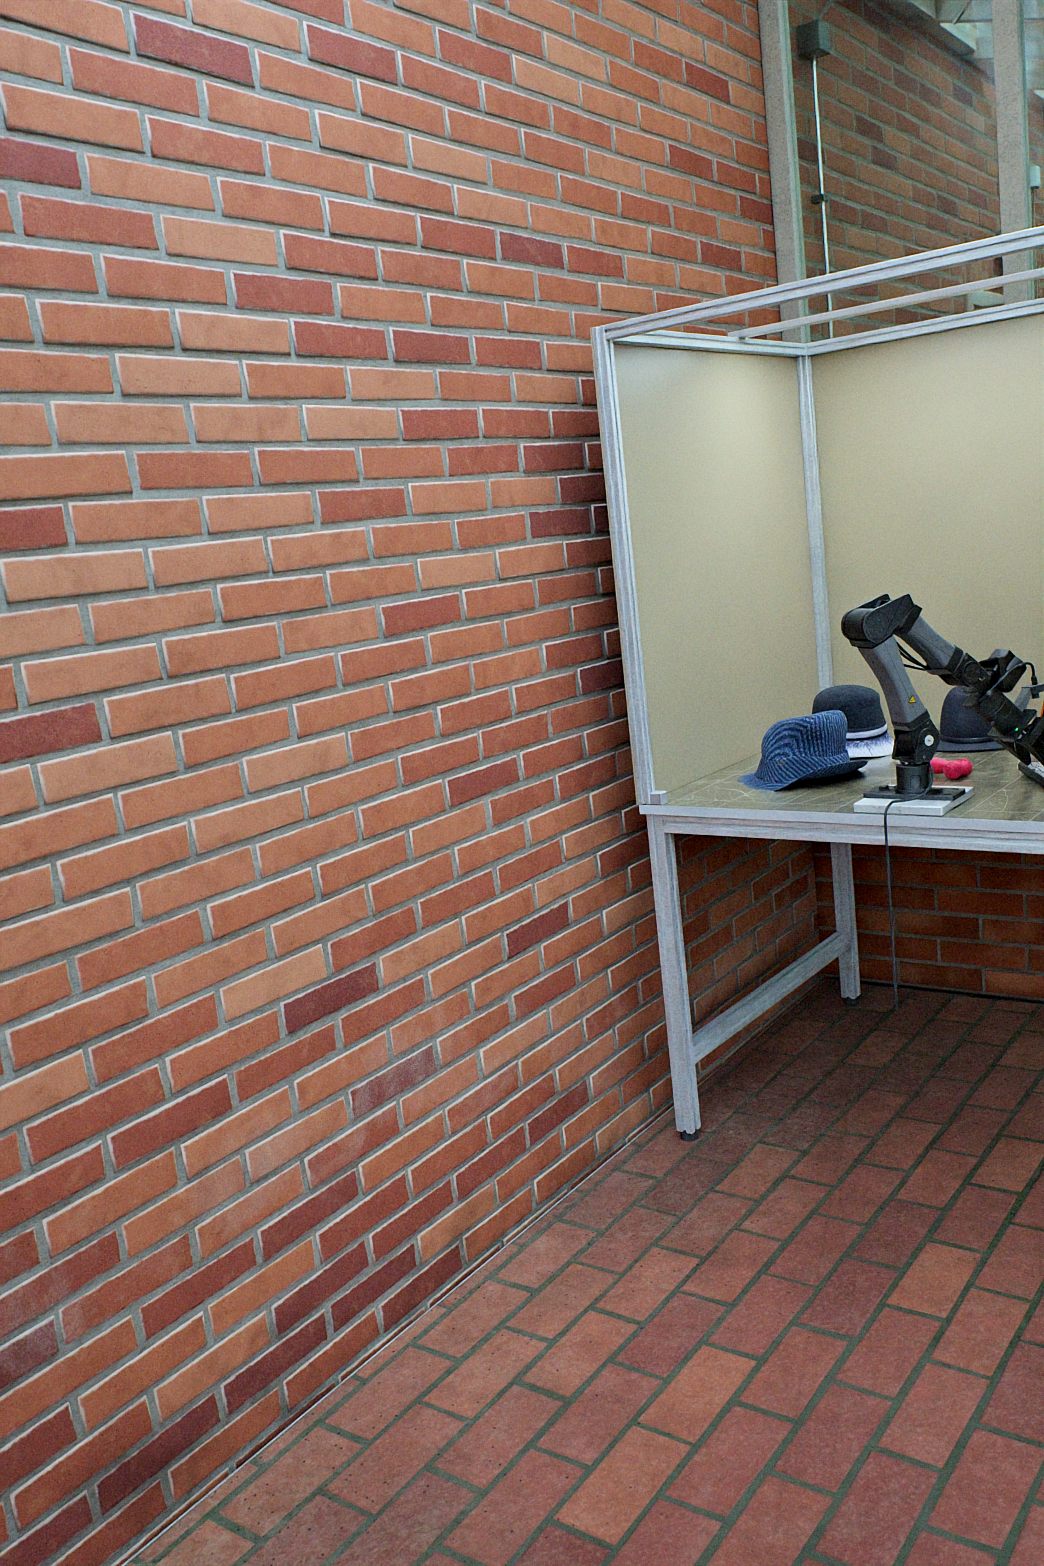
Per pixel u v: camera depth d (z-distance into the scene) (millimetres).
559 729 2909
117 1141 1982
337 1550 1963
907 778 2653
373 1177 2443
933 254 2337
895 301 2978
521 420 2770
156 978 2037
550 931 2893
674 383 3052
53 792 1882
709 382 3177
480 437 2664
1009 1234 2580
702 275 3390
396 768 2478
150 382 2004
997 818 2497
